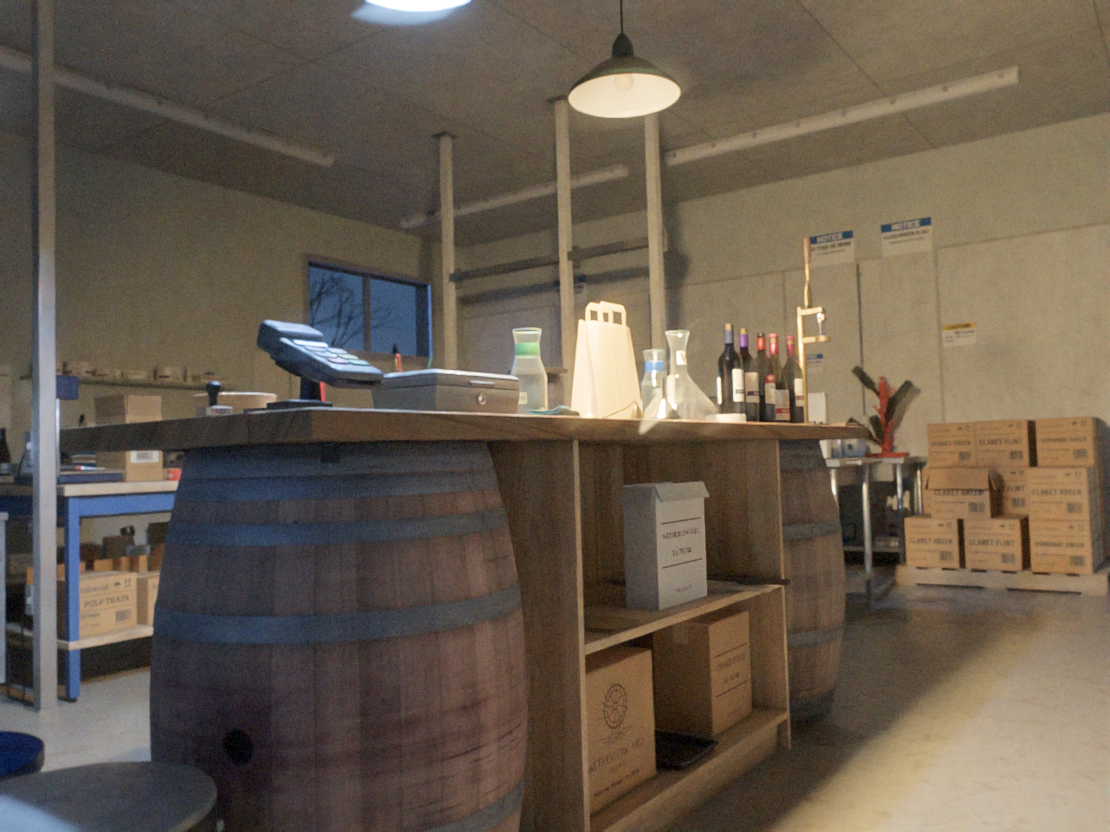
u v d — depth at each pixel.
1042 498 5.563
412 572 1.496
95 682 3.925
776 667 2.794
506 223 8.823
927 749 2.740
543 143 6.607
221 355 7.318
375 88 5.548
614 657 2.171
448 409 1.626
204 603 1.476
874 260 7.238
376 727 1.435
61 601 3.717
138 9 4.511
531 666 1.957
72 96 5.534
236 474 1.507
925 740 2.824
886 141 6.782
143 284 6.806
